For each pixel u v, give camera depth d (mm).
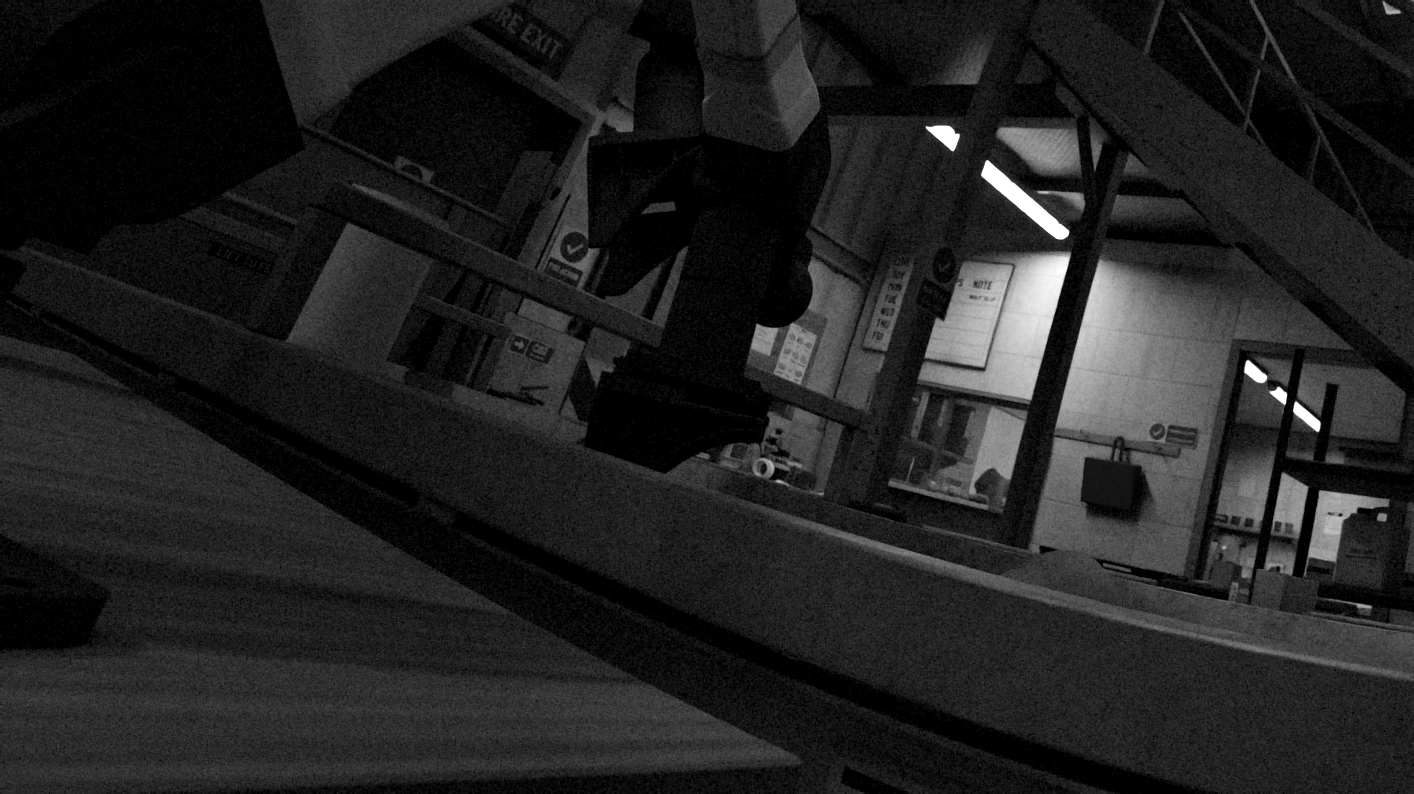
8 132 140
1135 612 315
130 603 156
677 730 213
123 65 163
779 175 578
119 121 163
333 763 127
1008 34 2930
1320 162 9969
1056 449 4563
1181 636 272
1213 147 2588
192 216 971
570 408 3473
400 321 881
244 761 115
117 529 198
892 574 303
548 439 376
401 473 390
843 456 1109
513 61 3201
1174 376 4586
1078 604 286
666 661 369
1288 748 250
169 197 183
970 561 666
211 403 494
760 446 4059
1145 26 3885
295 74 213
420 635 213
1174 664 269
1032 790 311
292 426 433
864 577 305
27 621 119
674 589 321
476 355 3086
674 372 510
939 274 2624
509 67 3180
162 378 511
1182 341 4659
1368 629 582
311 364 453
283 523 276
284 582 212
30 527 173
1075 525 4363
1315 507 3367
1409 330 2227
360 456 405
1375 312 2267
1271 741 252
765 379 982
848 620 299
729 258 552
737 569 318
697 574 321
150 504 234
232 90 190
